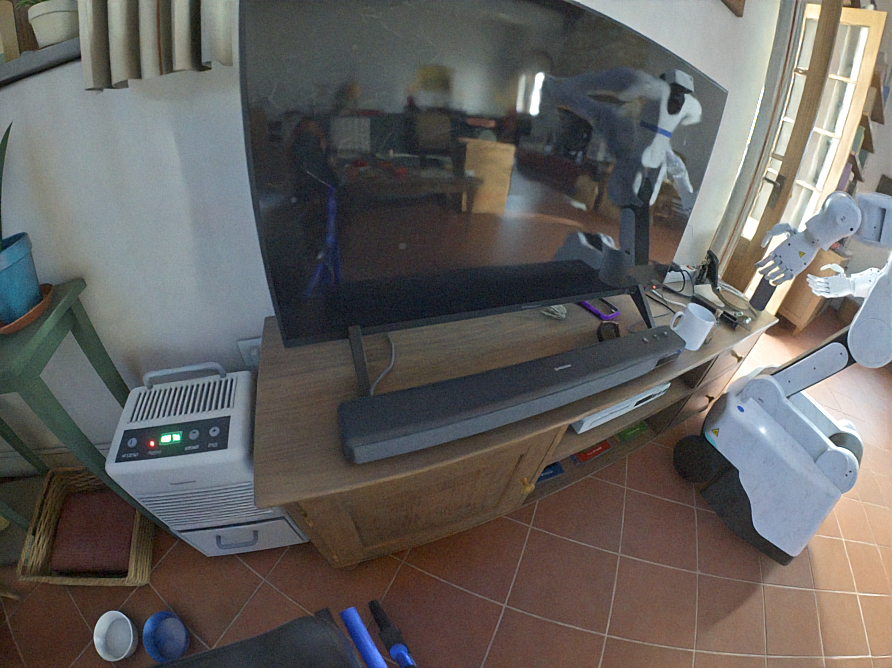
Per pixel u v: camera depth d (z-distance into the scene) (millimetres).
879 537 611
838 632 404
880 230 301
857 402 1358
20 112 236
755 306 990
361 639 288
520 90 404
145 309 582
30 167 298
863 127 1096
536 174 498
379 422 420
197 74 393
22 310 301
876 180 1948
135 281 539
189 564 617
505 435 493
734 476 788
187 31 276
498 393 483
